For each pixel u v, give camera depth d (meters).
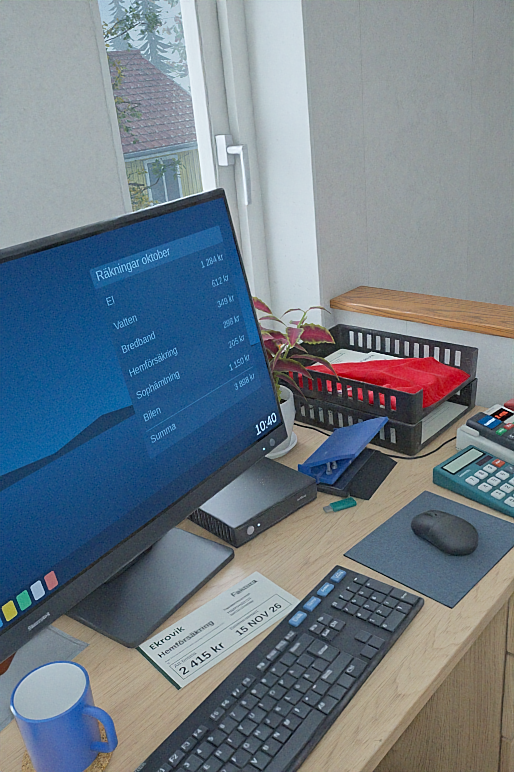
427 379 1.389
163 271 0.951
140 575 1.040
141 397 0.919
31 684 0.772
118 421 0.888
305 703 0.800
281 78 1.487
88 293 0.854
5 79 0.993
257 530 1.115
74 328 0.838
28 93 1.022
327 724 0.775
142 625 0.943
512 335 1.387
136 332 0.913
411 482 1.225
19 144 1.028
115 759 0.773
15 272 0.778
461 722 1.217
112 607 0.982
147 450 0.926
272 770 0.723
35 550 0.794
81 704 0.730
